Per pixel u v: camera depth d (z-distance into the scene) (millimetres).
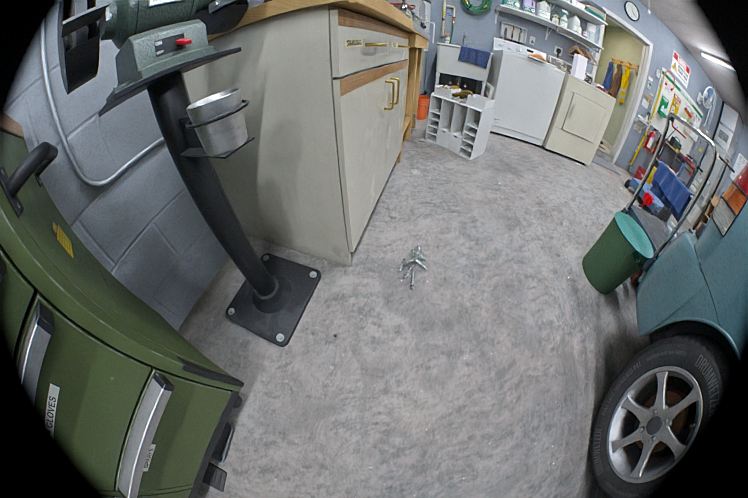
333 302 778
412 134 1877
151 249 497
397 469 362
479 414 473
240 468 296
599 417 292
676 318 173
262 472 307
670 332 230
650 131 1385
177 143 291
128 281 400
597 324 614
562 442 308
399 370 604
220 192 428
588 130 1507
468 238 1010
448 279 852
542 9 1168
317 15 304
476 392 530
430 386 561
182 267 643
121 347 131
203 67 421
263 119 516
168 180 532
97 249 285
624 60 1377
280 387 539
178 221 606
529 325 680
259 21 320
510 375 554
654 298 302
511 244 980
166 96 228
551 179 1470
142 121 370
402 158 1542
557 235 1021
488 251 952
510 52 1406
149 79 152
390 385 569
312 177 615
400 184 1309
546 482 205
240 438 380
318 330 697
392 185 1300
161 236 538
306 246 888
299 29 331
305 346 652
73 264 113
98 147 245
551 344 606
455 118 1522
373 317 741
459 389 545
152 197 480
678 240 251
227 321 681
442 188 1292
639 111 1360
